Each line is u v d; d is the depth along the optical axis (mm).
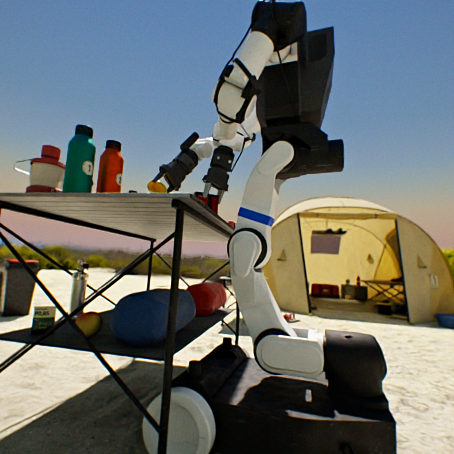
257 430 779
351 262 7022
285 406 814
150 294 869
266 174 1016
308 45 1024
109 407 1099
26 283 2734
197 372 883
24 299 2727
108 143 952
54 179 945
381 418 776
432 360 1981
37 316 924
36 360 1557
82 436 909
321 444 744
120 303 855
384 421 761
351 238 6837
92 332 914
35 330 919
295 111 1010
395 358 1980
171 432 799
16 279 2677
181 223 776
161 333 844
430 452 927
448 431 1062
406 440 987
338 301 5849
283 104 1017
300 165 1028
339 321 3404
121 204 857
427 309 3826
